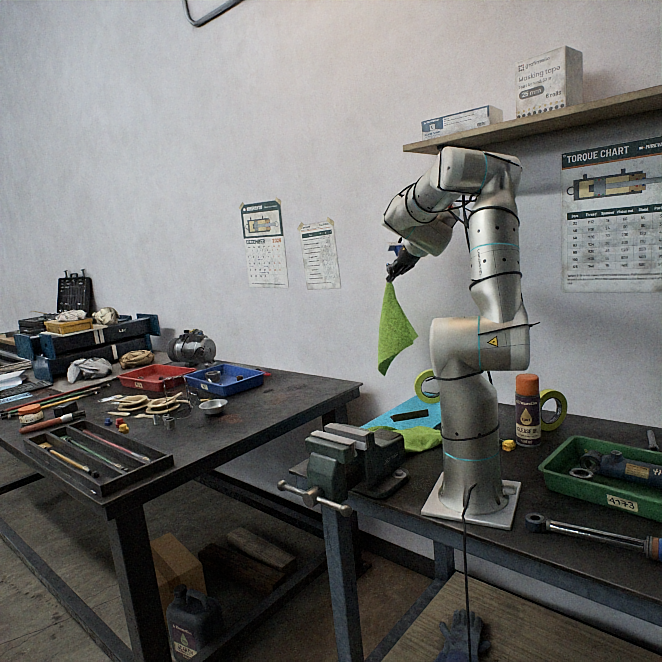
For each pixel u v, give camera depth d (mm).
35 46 3649
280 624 1999
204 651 1699
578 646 1550
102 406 2149
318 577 2252
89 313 4019
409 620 1744
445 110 1686
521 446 1382
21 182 4401
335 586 1433
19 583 2424
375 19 1788
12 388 2537
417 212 1313
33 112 3918
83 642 2008
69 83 3422
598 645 1547
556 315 1586
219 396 2124
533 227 1576
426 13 1659
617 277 1446
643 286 1407
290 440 2629
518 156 1560
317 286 2256
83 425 1879
